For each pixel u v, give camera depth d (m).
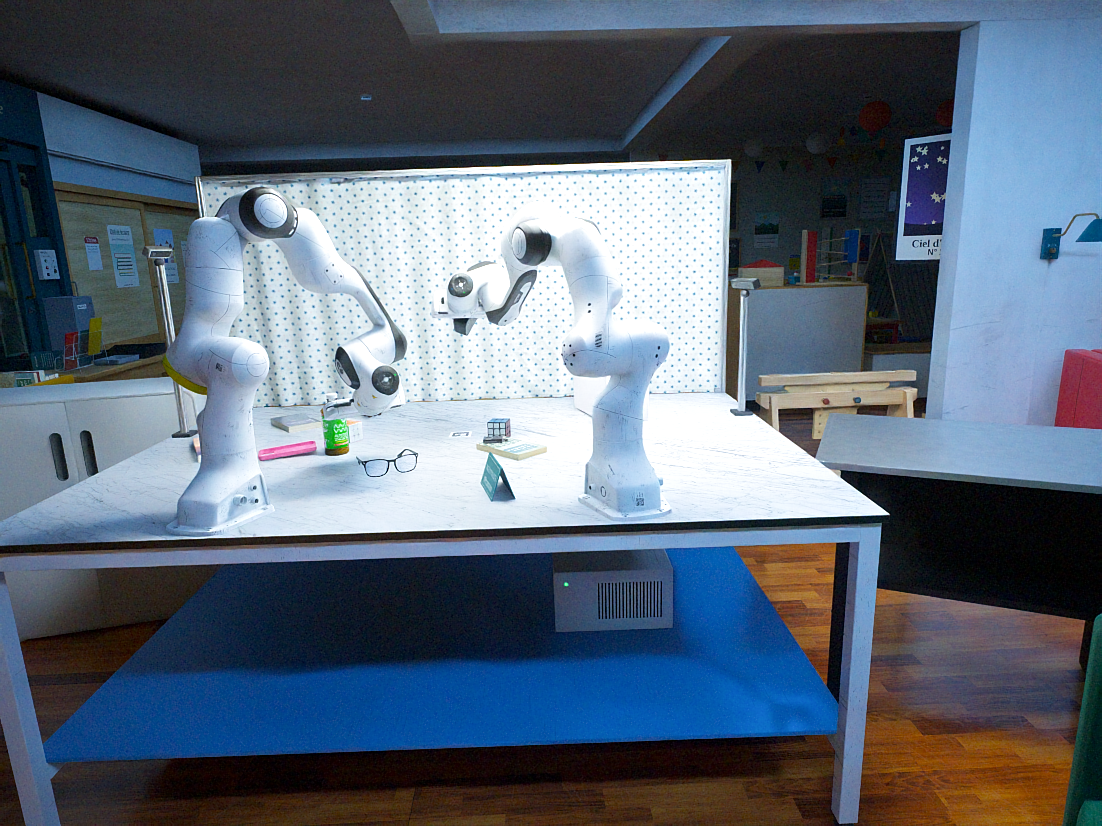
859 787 1.576
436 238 2.570
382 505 1.567
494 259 2.577
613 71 6.133
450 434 2.174
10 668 1.486
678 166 2.479
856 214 9.902
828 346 5.658
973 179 3.405
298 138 8.949
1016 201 3.437
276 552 1.430
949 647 2.314
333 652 1.974
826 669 2.216
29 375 3.016
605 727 1.625
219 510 1.447
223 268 1.438
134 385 2.631
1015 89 3.319
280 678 1.858
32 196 5.854
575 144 9.474
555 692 1.761
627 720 1.647
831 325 5.620
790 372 5.694
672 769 1.811
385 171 2.470
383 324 1.712
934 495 2.278
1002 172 3.403
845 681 1.535
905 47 5.677
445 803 1.722
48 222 5.905
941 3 3.223
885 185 9.818
